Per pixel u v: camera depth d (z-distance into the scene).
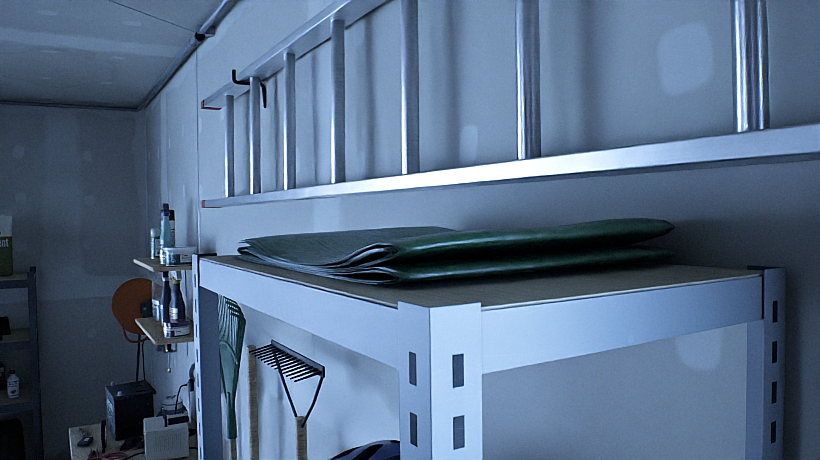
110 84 3.490
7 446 3.413
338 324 0.477
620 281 0.513
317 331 0.514
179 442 2.488
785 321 0.567
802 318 0.565
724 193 0.632
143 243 4.299
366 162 1.334
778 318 0.560
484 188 0.981
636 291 0.462
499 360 0.390
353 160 1.390
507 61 0.925
